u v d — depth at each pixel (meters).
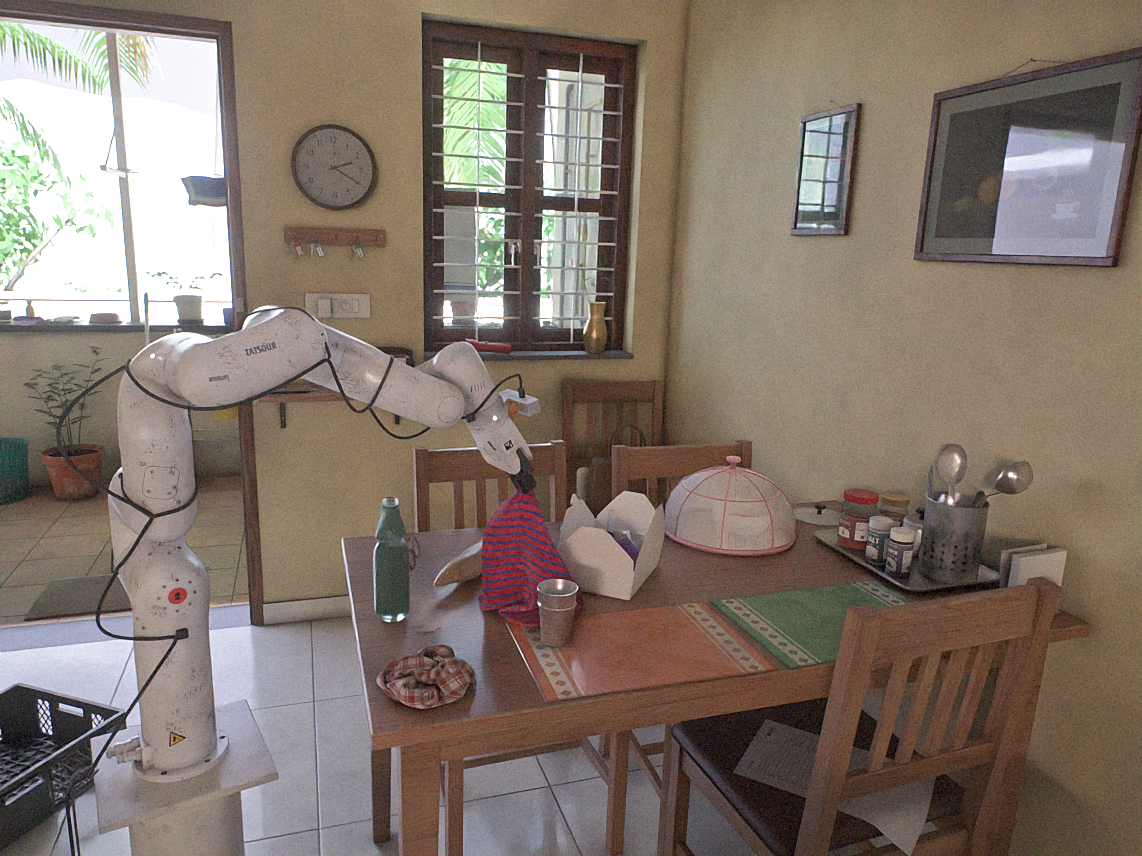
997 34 1.724
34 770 1.973
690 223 3.100
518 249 3.190
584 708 1.227
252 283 2.786
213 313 7.330
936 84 1.892
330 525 3.058
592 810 2.108
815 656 1.382
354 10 2.699
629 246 3.267
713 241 2.934
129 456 1.024
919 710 1.310
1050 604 1.320
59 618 3.050
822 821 1.294
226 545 3.824
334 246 2.843
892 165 2.042
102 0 2.476
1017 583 1.536
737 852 1.978
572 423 3.279
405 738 1.143
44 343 4.475
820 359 2.356
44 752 2.256
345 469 3.029
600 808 2.117
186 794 1.080
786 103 2.468
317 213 2.802
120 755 1.104
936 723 1.340
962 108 1.813
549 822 2.059
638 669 1.319
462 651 1.362
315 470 2.995
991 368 1.773
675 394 3.282
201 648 1.112
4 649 2.810
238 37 2.611
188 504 1.060
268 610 3.046
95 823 2.000
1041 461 1.662
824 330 2.333
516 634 1.423
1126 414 1.486
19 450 4.299
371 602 1.535
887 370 2.088
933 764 1.370
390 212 2.877
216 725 1.235
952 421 1.886
